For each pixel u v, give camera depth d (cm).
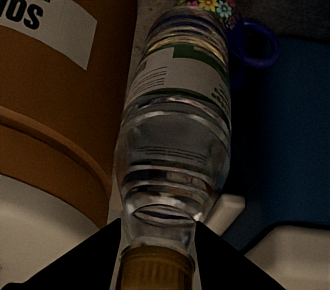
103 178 36.2
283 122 47.7
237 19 46.3
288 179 43.4
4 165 26.9
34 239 29.3
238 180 54.2
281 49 54.5
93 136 34.5
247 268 14.0
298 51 54.6
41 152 29.1
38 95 30.7
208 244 15.6
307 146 45.7
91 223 32.0
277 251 38.9
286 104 49.1
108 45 39.9
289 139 46.2
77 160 32.5
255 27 50.8
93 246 15.1
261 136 48.8
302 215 40.8
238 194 53.2
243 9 53.2
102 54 38.6
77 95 33.8
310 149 45.5
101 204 34.6
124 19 44.9
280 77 51.8
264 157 46.9
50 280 12.8
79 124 33.1
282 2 52.0
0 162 26.8
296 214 40.9
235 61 51.2
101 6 40.4
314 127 47.4
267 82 52.3
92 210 32.7
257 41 57.7
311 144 45.9
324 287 40.2
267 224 42.3
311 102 49.6
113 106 39.3
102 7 40.6
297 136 46.3
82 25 37.1
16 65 30.7
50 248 30.8
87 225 31.4
